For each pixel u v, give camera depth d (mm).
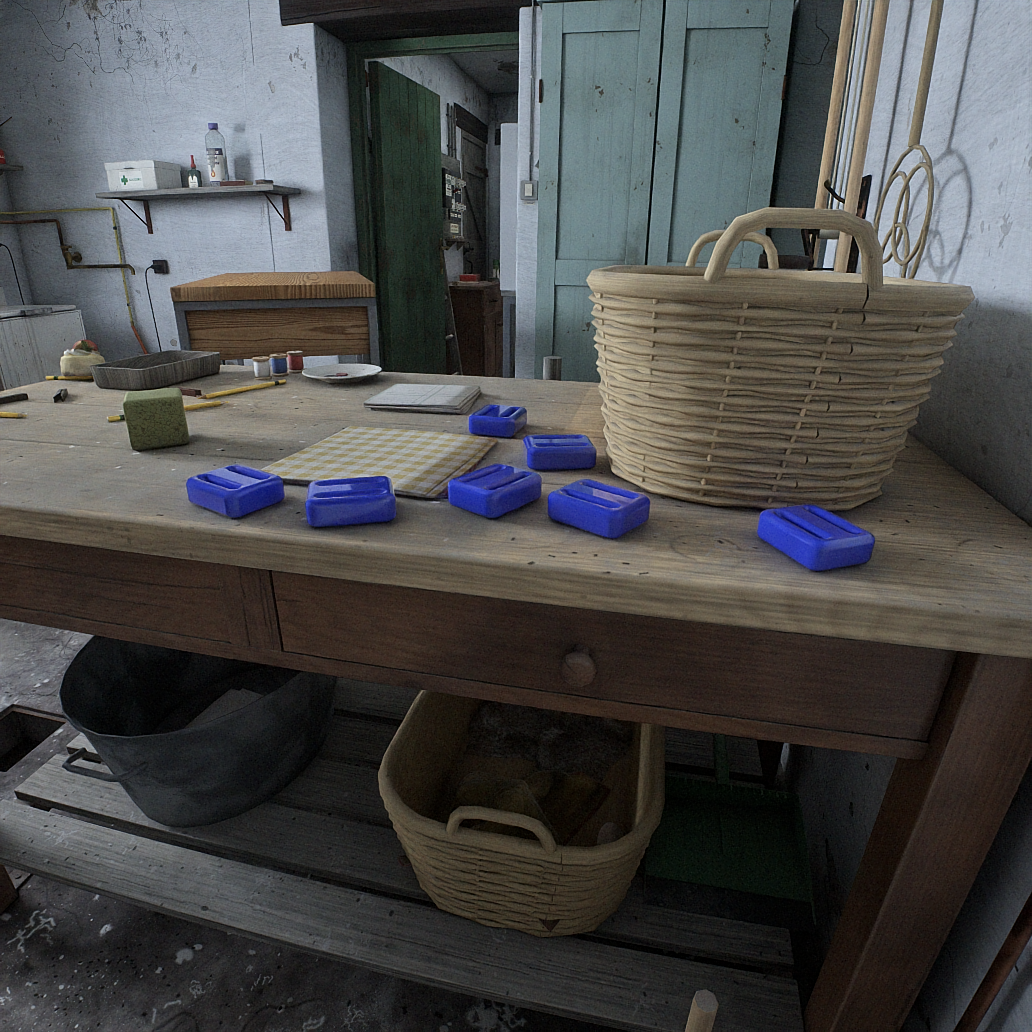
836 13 1967
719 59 1980
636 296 545
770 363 531
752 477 587
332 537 538
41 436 819
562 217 2262
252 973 987
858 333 503
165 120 2747
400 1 2387
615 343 594
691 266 950
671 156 2109
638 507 549
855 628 459
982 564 504
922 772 542
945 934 582
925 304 490
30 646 1805
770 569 493
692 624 540
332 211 2802
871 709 534
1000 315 676
